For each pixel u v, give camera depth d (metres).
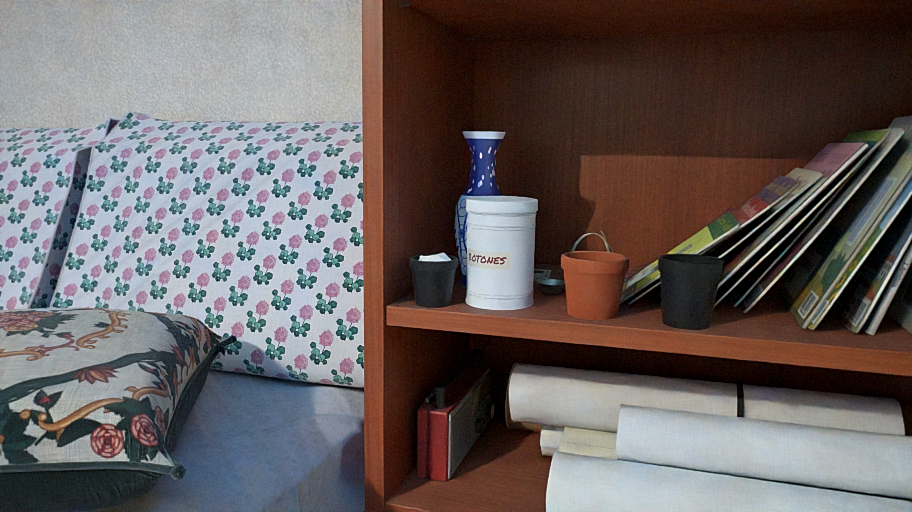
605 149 1.170
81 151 1.291
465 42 1.155
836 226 0.905
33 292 1.207
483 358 1.290
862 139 0.909
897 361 0.731
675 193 1.148
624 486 0.837
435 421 0.987
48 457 0.644
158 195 1.213
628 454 0.878
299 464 0.877
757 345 0.769
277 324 1.088
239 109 1.377
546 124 1.193
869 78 1.043
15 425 0.639
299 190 1.138
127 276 1.186
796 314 0.857
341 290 1.076
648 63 1.130
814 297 0.826
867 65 1.041
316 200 1.125
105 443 0.649
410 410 1.012
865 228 0.789
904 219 0.790
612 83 1.151
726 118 1.108
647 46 1.127
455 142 1.137
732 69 1.095
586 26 1.035
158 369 0.757
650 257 1.175
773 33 1.071
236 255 1.131
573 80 1.169
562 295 0.974
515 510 0.925
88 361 0.719
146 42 1.416
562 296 0.968
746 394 0.926
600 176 1.179
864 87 1.046
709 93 1.110
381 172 0.864
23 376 0.676
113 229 1.228
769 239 0.845
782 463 0.822
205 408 1.012
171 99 1.419
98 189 1.264
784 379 1.142
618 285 0.839
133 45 1.427
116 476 0.654
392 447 0.953
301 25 1.312
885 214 0.771
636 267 1.162
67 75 1.486
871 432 0.826
